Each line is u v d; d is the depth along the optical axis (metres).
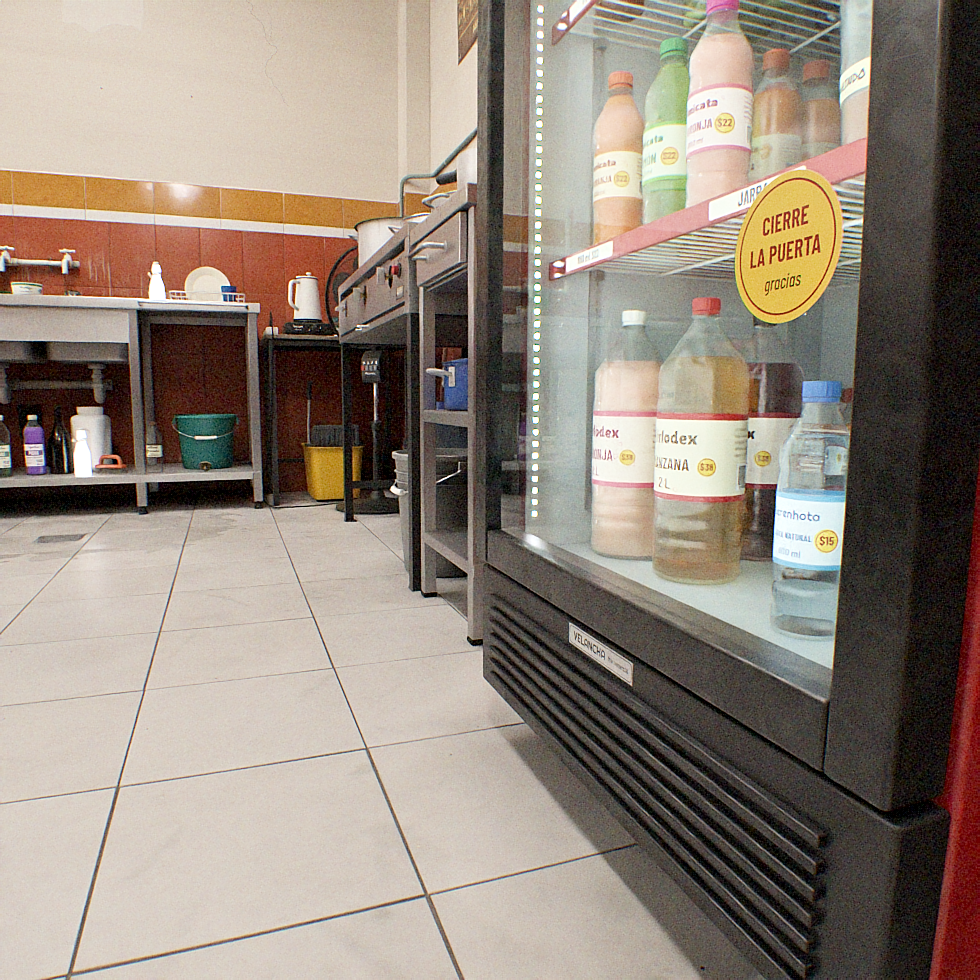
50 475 2.964
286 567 2.093
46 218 3.227
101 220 3.308
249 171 3.513
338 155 3.651
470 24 2.990
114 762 0.963
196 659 1.353
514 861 0.765
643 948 0.640
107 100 3.257
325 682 1.250
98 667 1.304
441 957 0.630
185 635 1.489
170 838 0.797
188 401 3.544
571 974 0.610
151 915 0.675
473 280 1.346
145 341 3.384
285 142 3.554
